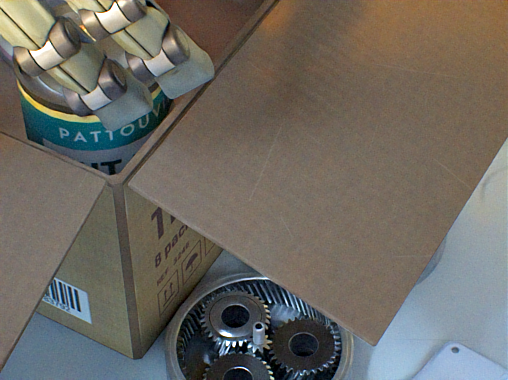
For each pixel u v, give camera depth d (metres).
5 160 0.638
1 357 0.606
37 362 0.731
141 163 0.643
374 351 0.734
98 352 0.734
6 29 0.524
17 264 0.620
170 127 0.655
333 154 0.664
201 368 0.724
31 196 0.630
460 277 0.763
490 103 0.701
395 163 0.670
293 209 0.644
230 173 0.646
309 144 0.664
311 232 0.640
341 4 0.711
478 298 0.754
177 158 0.643
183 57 0.554
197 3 0.891
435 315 0.748
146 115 0.703
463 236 0.780
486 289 0.758
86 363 0.730
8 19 0.517
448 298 0.754
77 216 0.622
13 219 0.627
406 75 0.698
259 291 0.743
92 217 0.658
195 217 0.630
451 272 0.765
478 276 0.763
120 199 0.640
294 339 0.722
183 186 0.636
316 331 0.721
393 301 0.631
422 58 0.706
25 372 0.727
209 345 0.733
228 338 0.718
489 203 0.794
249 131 0.660
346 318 0.622
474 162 0.681
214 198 0.637
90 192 0.625
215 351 0.725
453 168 0.676
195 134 0.652
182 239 0.717
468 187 0.672
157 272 0.705
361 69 0.693
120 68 0.572
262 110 0.667
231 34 0.873
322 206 0.648
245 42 0.686
